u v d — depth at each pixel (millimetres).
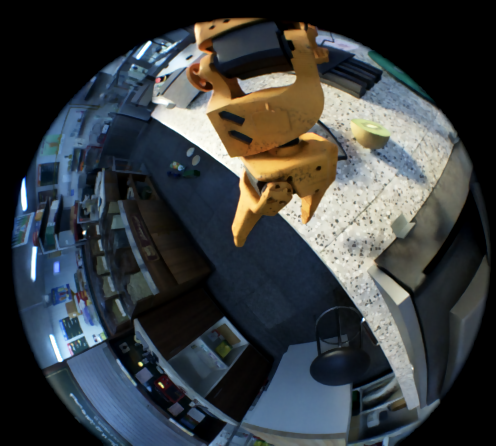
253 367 1147
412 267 73
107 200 895
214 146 221
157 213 1338
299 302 1142
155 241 1110
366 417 485
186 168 1409
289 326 1224
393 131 84
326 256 182
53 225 464
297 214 189
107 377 393
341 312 990
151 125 1701
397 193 115
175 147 1446
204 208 1384
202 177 1330
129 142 1739
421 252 69
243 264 1307
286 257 1123
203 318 1228
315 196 114
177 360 1033
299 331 1188
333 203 164
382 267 123
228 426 1582
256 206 93
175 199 1568
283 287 1181
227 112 52
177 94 165
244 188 108
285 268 1143
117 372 484
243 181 110
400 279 81
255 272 1269
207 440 441
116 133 1307
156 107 294
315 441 248
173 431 377
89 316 1506
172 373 696
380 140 83
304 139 77
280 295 1207
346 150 135
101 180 944
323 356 508
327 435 238
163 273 986
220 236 1359
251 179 93
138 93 259
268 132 58
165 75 133
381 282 107
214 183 1278
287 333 1247
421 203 95
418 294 56
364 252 156
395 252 113
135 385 510
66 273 1640
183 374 961
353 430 373
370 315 161
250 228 128
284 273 1155
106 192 922
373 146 98
